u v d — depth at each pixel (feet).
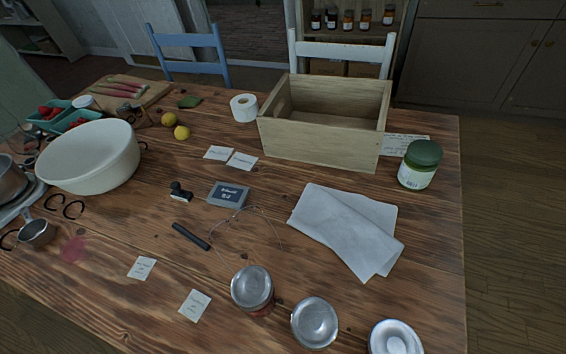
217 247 2.013
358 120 2.776
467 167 5.312
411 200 2.093
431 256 1.785
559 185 4.805
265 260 1.900
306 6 6.397
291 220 2.017
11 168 2.382
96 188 2.266
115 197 2.481
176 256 2.001
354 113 2.766
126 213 2.337
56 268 2.050
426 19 5.082
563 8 4.287
